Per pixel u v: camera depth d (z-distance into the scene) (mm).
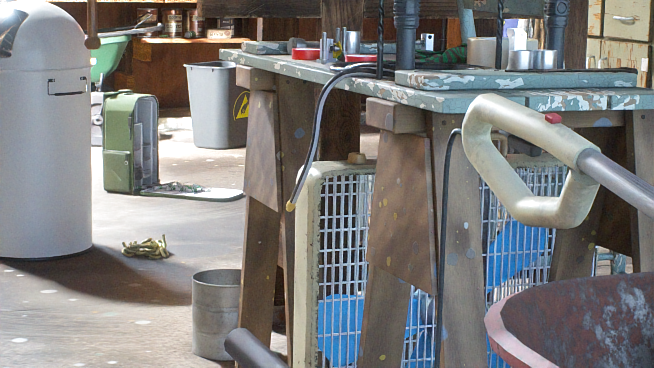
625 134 1892
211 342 2750
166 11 6317
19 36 3524
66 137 3610
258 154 2277
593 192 1222
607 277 1007
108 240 3909
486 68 1917
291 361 2183
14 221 3595
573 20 2753
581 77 1708
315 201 1957
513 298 941
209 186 4889
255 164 2296
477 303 1666
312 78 1939
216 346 2748
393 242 1746
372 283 1839
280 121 2186
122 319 3051
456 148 1659
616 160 1915
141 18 6290
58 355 2762
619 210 1914
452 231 1654
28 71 3525
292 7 2517
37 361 2717
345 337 2067
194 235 4005
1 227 3606
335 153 2601
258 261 2425
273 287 2456
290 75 2028
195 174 5158
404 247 1715
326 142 2590
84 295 3260
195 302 2772
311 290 1983
